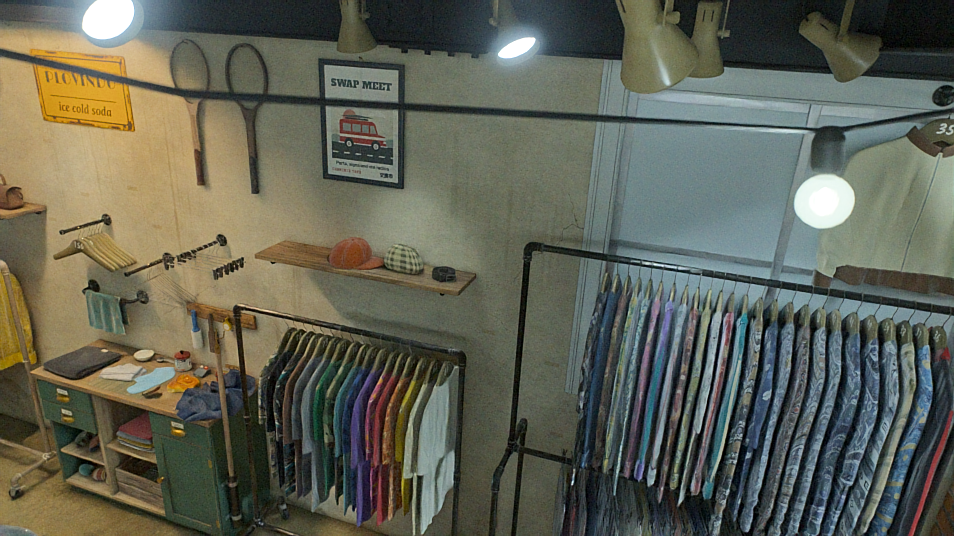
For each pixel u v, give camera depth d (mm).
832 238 2123
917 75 1925
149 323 3523
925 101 1999
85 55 3038
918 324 1993
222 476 3196
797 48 2058
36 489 3641
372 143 2685
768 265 2394
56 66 328
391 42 2440
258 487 3524
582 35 2261
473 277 2701
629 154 2425
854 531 2073
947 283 2056
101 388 3215
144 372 3360
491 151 2531
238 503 3269
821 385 1893
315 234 2949
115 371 3318
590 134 2380
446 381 2589
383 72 2561
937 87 1976
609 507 2422
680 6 2128
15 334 3690
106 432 3382
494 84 2437
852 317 2031
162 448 3188
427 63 2497
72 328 3758
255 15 2662
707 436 2078
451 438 2808
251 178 2922
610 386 2204
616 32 2221
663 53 1012
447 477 2859
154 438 3180
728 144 2305
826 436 2028
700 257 2469
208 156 3003
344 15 1977
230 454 3145
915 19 1548
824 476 1977
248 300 3224
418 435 2510
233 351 3380
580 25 2252
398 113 2597
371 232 2844
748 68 2069
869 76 1967
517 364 2482
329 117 2711
